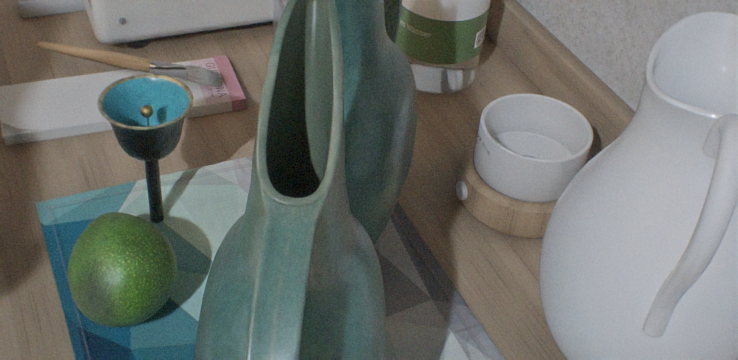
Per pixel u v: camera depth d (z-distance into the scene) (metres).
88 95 0.802
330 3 0.417
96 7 0.831
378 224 0.616
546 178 0.691
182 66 0.812
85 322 0.624
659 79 0.540
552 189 0.699
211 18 0.879
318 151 0.455
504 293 0.675
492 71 0.899
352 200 0.576
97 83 0.817
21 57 0.859
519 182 0.696
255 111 0.822
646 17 0.745
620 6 0.772
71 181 0.734
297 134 0.451
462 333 0.641
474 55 0.847
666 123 0.492
